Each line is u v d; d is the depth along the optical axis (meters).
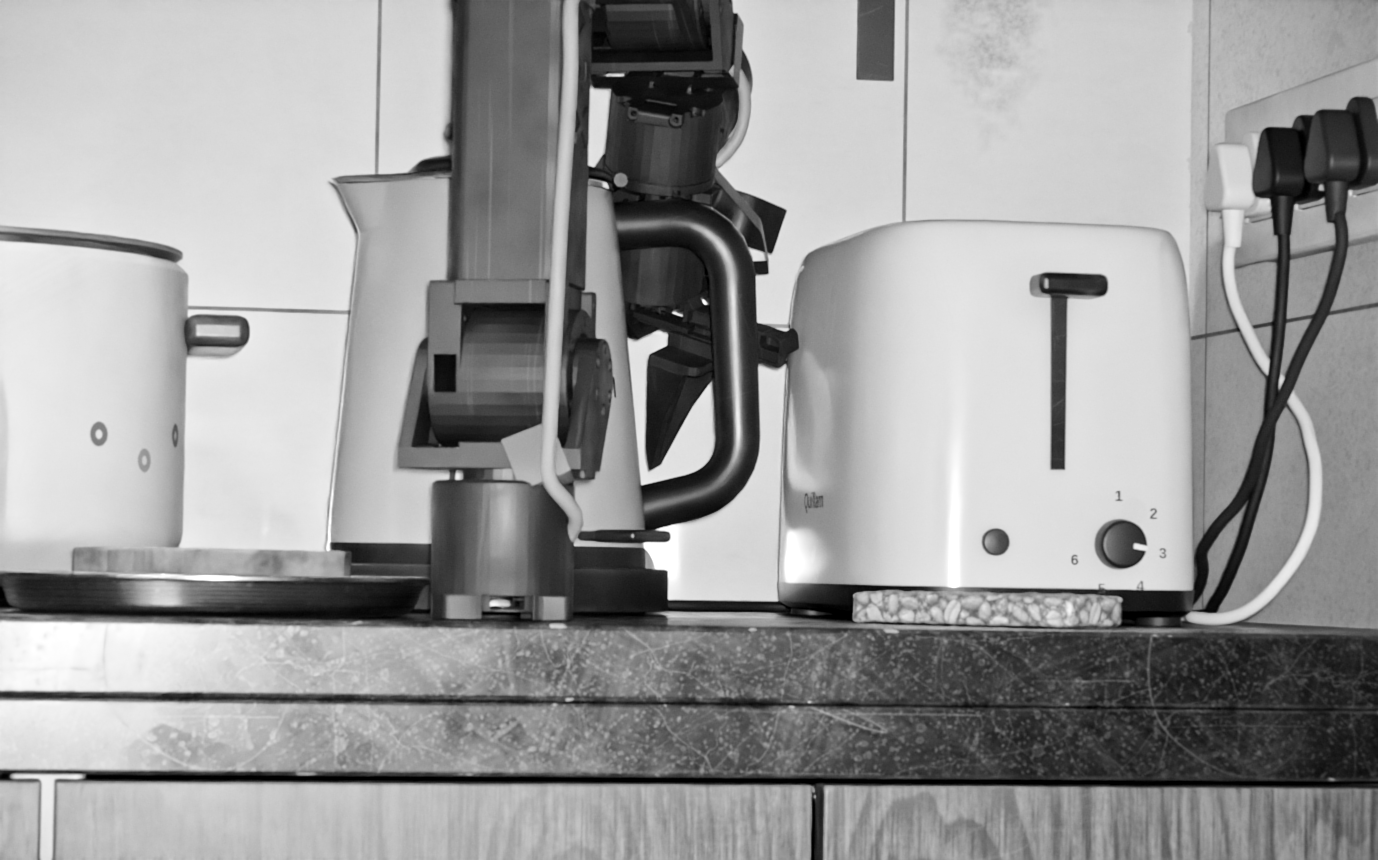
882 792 1.486
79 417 1.620
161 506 1.673
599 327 1.719
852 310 1.720
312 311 1.942
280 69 1.942
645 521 1.761
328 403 1.942
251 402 1.933
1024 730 1.474
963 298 1.660
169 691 1.406
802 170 1.999
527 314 1.523
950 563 1.651
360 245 1.742
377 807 1.444
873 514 1.679
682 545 1.978
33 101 1.916
